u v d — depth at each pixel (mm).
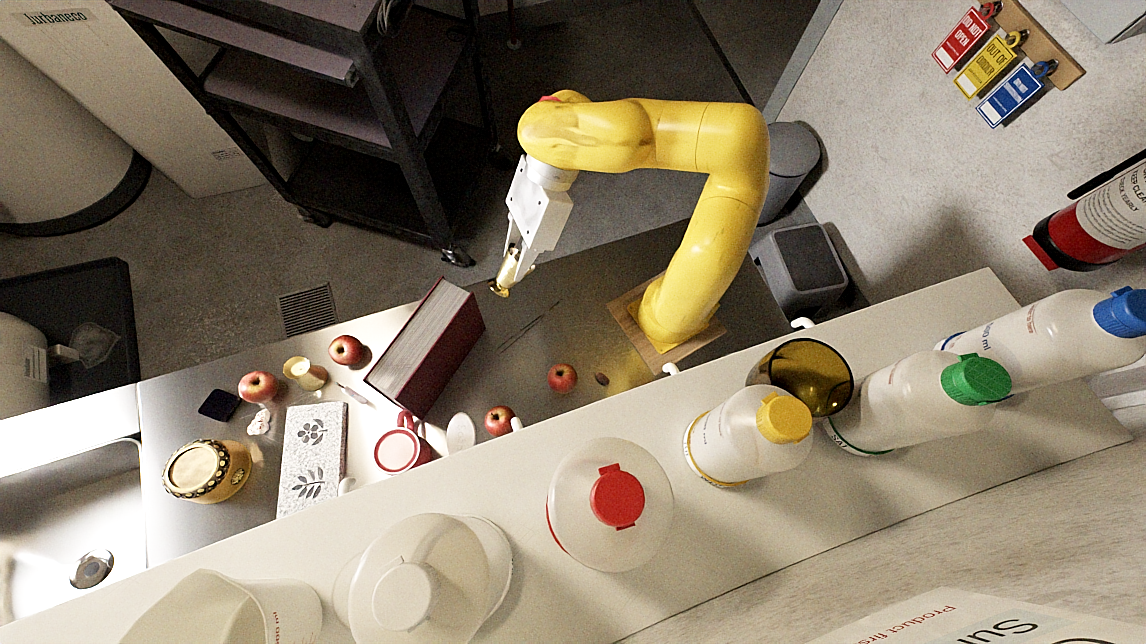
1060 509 406
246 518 940
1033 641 236
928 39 1525
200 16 1273
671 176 2350
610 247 1170
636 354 1078
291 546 492
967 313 606
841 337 590
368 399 1023
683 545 503
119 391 1014
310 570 485
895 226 1807
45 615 471
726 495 522
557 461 527
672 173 2356
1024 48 1315
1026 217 1428
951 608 290
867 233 1931
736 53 2633
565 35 2636
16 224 2017
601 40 2633
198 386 1022
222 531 932
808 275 1937
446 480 517
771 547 506
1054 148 1329
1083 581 282
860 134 1826
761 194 650
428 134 1568
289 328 2011
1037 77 1280
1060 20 1256
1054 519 388
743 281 1151
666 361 1065
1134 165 1215
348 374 1040
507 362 1061
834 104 1894
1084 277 1358
